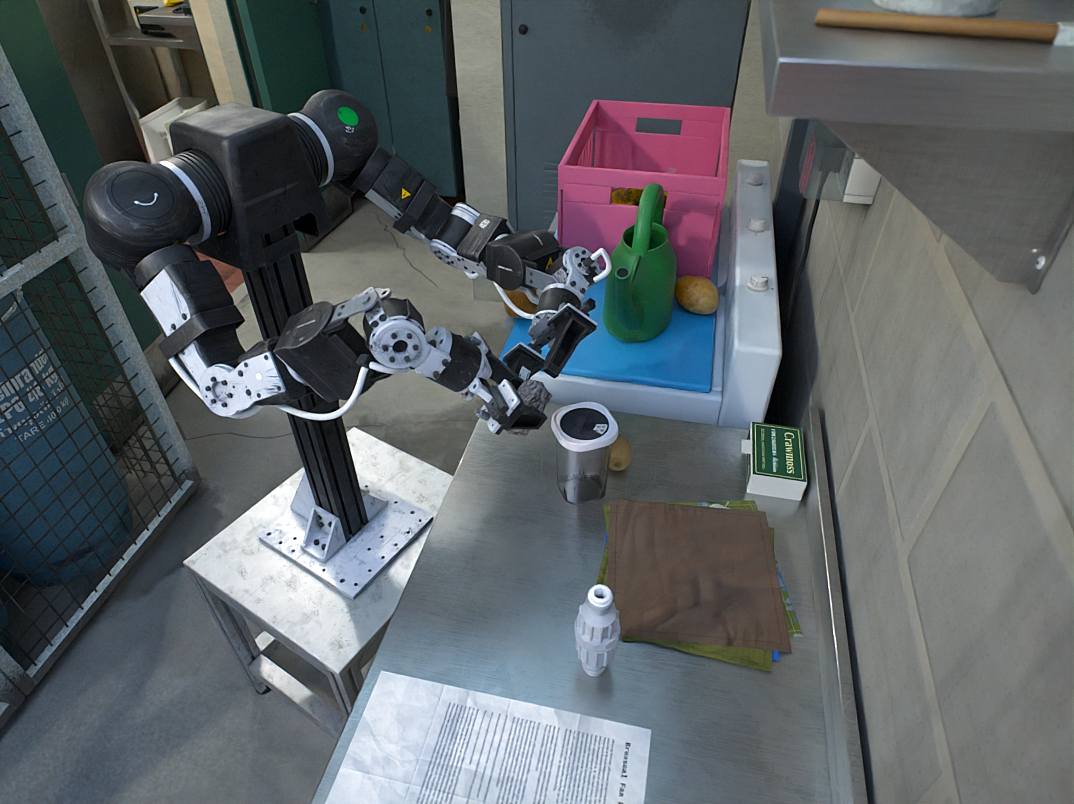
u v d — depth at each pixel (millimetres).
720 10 2025
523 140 2403
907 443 661
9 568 1718
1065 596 386
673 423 1073
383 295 709
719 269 1395
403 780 678
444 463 2144
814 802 660
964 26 383
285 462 2155
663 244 1113
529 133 2383
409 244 3252
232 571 1267
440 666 770
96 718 1545
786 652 776
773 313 1088
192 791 1426
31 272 1411
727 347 1142
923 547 589
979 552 491
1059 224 439
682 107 1508
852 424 856
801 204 1418
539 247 976
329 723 1389
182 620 1732
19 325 1499
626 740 705
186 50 3781
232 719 1540
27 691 1542
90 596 1708
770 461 957
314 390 760
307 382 747
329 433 1152
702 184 1215
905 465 658
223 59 2692
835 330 1014
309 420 1101
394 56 3088
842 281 1014
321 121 919
